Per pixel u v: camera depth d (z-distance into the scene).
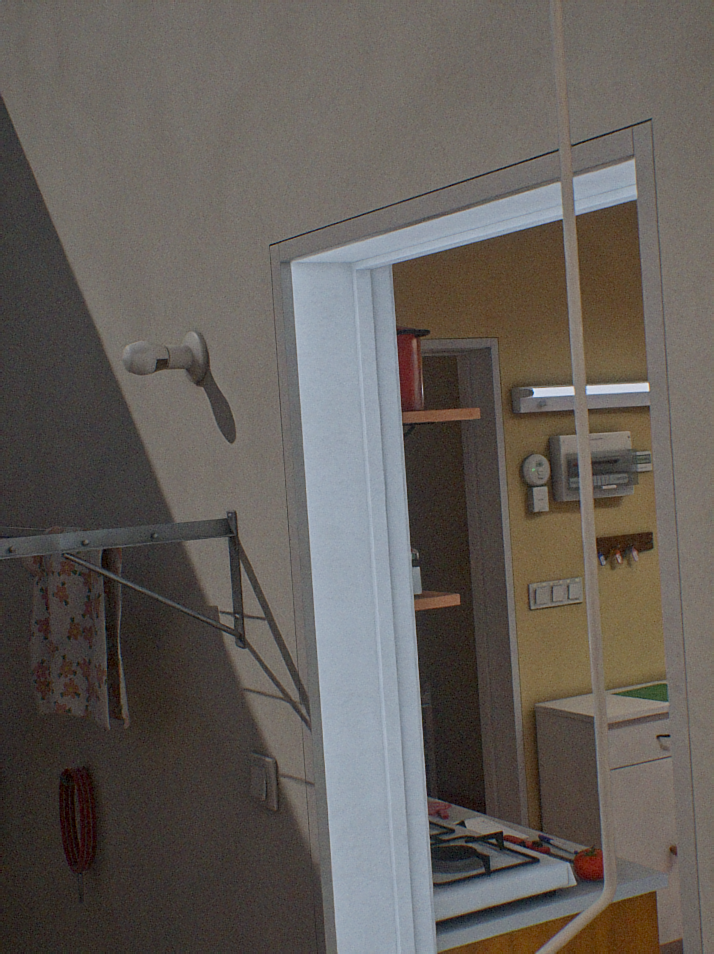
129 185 2.748
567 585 4.932
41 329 3.239
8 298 3.427
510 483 4.829
